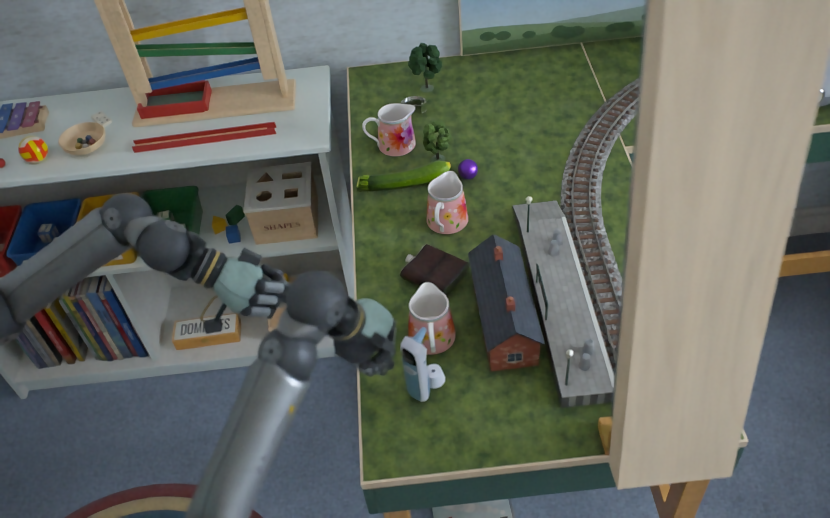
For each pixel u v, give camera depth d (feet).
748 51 2.493
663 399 3.420
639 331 3.173
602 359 4.346
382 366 3.838
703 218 2.865
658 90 2.552
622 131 5.842
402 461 4.123
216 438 7.556
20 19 6.221
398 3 6.390
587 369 4.306
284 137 6.047
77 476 7.386
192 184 7.517
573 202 5.346
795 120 2.652
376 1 6.361
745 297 3.104
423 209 5.424
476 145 5.856
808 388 7.454
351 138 6.024
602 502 6.833
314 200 7.035
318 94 6.405
